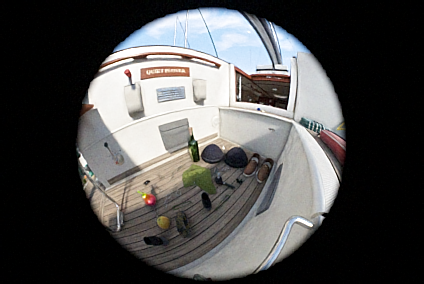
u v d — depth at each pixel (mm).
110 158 316
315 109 237
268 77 900
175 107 614
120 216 156
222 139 1085
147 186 444
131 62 188
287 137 475
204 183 492
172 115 626
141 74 298
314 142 114
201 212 337
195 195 431
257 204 344
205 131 956
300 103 336
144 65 275
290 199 93
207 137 1010
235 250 93
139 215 240
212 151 677
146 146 552
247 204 354
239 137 896
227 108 846
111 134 296
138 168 535
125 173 440
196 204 379
